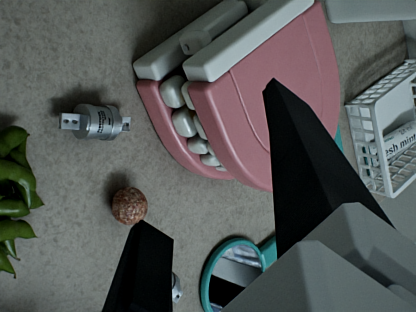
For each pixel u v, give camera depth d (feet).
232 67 1.749
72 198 1.827
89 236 1.878
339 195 0.352
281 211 0.363
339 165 0.420
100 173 1.880
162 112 1.908
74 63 1.786
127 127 1.859
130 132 1.935
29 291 1.768
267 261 2.353
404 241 0.293
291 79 1.911
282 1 1.885
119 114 1.795
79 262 1.864
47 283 1.802
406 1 2.237
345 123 2.640
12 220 1.625
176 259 2.109
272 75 1.855
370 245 0.265
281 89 0.504
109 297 0.526
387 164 2.604
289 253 0.230
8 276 1.722
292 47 1.900
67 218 1.823
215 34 1.869
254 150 1.838
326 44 2.003
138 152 1.963
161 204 2.044
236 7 1.918
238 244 2.252
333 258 0.228
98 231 1.897
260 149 1.854
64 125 1.723
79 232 1.854
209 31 1.852
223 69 1.726
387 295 0.237
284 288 0.221
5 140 1.610
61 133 1.782
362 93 2.682
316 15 1.956
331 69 2.032
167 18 1.983
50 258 1.800
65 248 1.829
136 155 1.959
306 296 0.208
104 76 1.855
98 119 1.744
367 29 2.673
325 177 0.364
